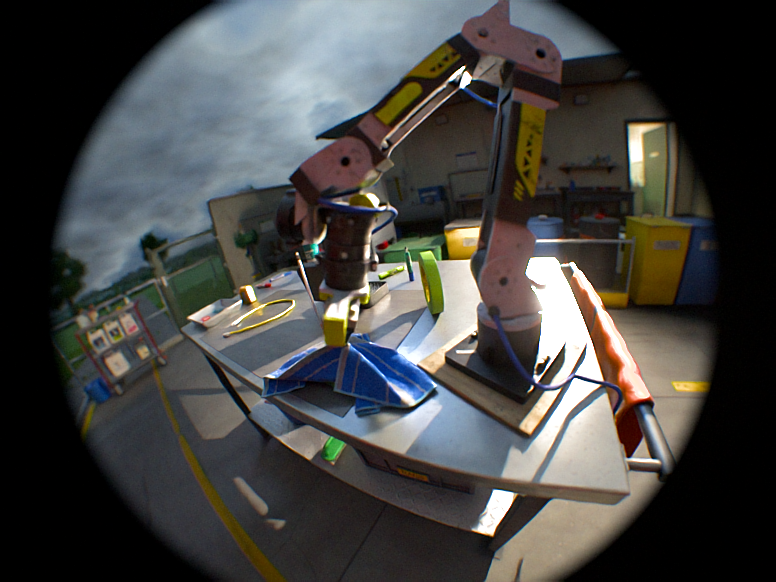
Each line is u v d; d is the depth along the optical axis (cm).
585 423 17.6
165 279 259.0
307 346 48.5
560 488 13.2
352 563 48.7
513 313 25.3
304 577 43.8
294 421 93.5
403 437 24.3
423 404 28.5
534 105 16.1
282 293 91.2
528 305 24.6
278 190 449.8
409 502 55.1
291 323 61.5
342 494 77.2
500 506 46.0
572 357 26.2
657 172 246.3
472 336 35.3
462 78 18.3
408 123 23.6
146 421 122.7
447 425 24.4
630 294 134.8
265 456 99.0
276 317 66.9
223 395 153.0
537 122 16.5
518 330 24.7
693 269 88.9
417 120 23.3
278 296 88.7
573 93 242.8
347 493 77.5
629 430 19.6
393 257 228.1
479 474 17.6
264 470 90.3
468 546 48.2
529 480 15.0
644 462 11.4
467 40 14.0
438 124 393.1
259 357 47.6
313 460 75.7
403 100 18.0
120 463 81.6
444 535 54.1
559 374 24.6
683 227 85.0
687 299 97.2
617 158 253.1
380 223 245.1
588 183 304.1
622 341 25.4
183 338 290.5
